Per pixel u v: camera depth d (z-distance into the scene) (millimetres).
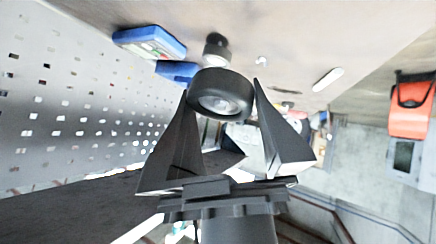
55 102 354
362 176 5503
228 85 99
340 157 5784
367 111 3685
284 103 660
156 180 90
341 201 9206
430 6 161
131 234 272
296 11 189
